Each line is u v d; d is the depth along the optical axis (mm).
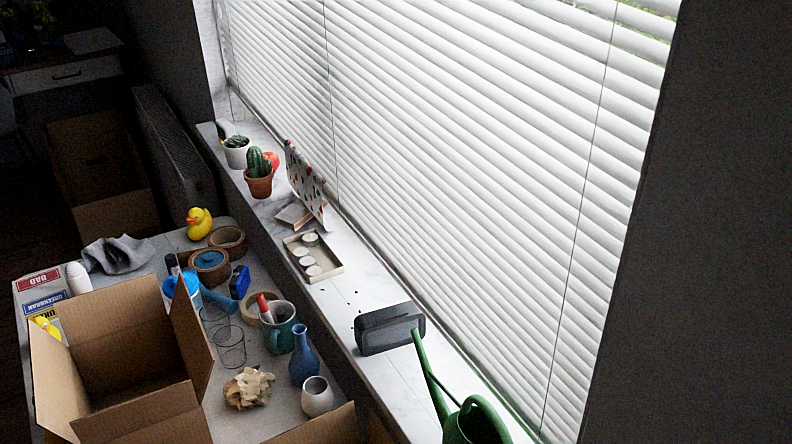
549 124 752
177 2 2049
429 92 977
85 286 1595
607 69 659
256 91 1809
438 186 1017
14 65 2777
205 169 2244
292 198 1740
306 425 1187
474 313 1036
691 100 488
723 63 455
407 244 1209
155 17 2501
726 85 459
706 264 521
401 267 1259
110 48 2913
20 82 2810
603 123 666
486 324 1014
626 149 660
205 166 2254
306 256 1517
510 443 920
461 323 1104
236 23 1758
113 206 2695
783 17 410
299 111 1518
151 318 1319
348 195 1389
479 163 898
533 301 892
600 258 731
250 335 1505
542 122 759
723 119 469
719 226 499
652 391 624
